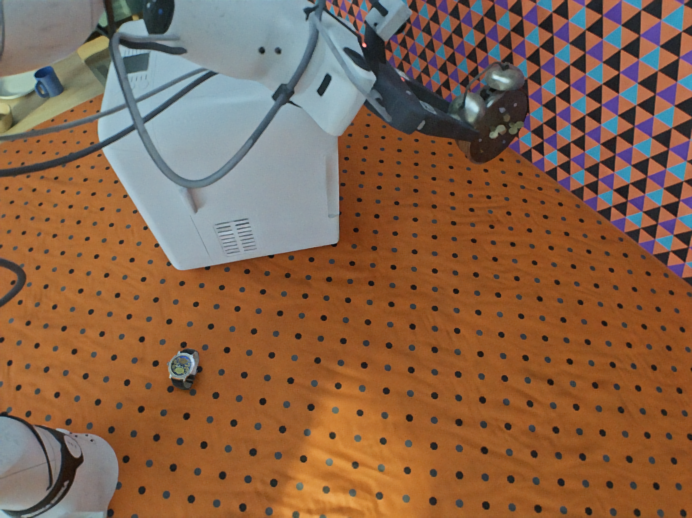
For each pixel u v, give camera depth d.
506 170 1.004
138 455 0.671
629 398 0.716
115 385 0.733
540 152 0.974
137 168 0.594
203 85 0.587
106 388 0.729
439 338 0.781
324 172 0.683
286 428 0.697
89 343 0.774
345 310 0.812
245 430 0.695
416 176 0.992
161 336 0.783
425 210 0.939
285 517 0.626
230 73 0.365
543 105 0.898
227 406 0.716
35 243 0.896
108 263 0.868
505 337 0.781
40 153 1.047
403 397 0.724
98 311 0.809
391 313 0.808
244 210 0.718
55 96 1.591
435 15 0.993
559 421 0.698
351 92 0.356
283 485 0.651
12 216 0.937
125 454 0.671
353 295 0.828
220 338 0.782
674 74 0.653
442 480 0.653
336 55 0.346
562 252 0.880
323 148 0.640
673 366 0.745
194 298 0.825
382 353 0.766
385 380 0.740
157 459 0.668
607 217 0.919
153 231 0.719
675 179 0.748
